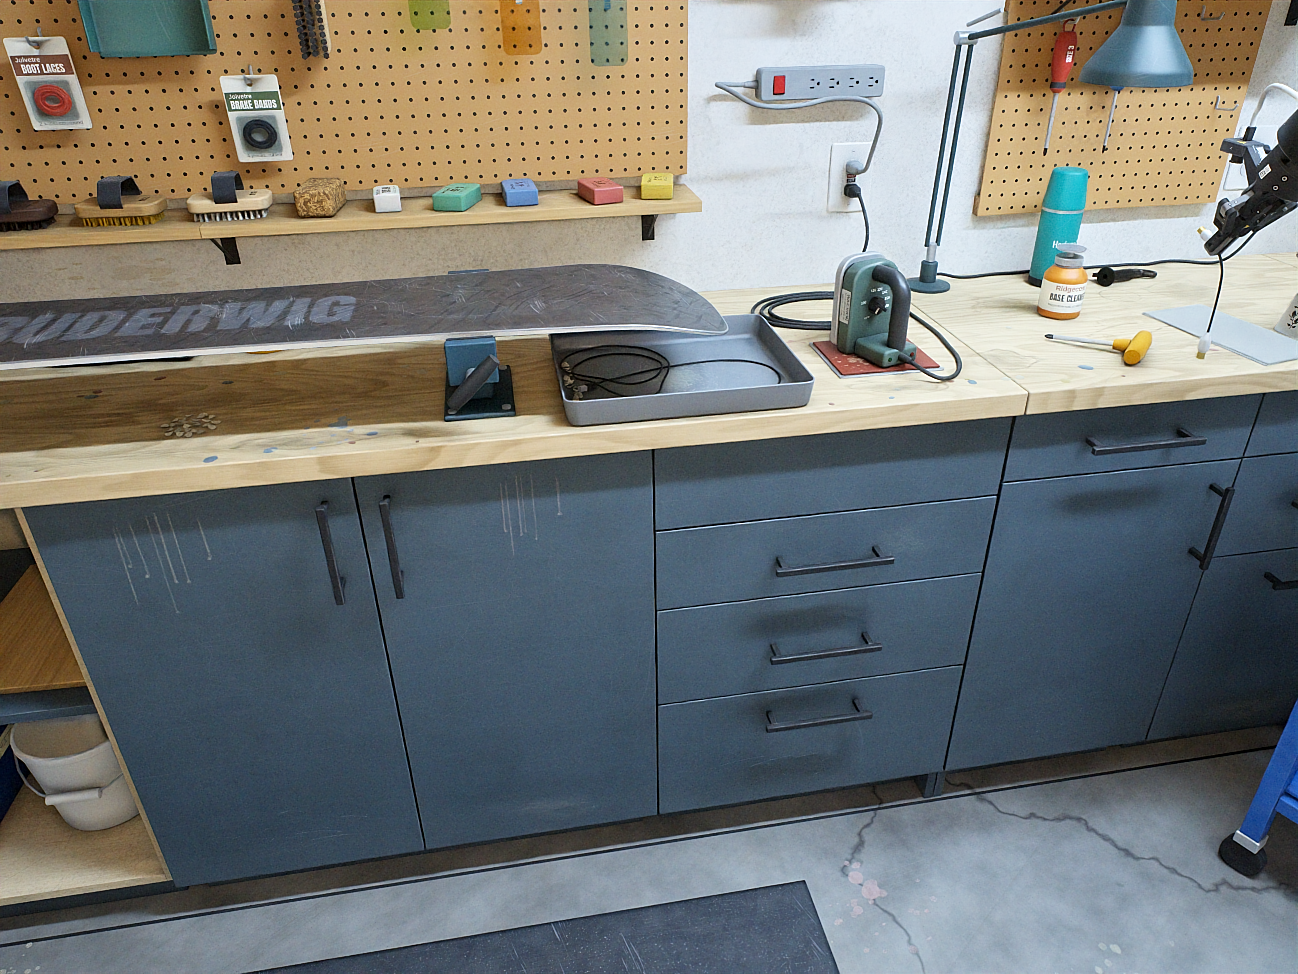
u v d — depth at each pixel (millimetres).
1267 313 1653
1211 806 1822
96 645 1324
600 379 1415
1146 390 1401
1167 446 1438
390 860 1734
